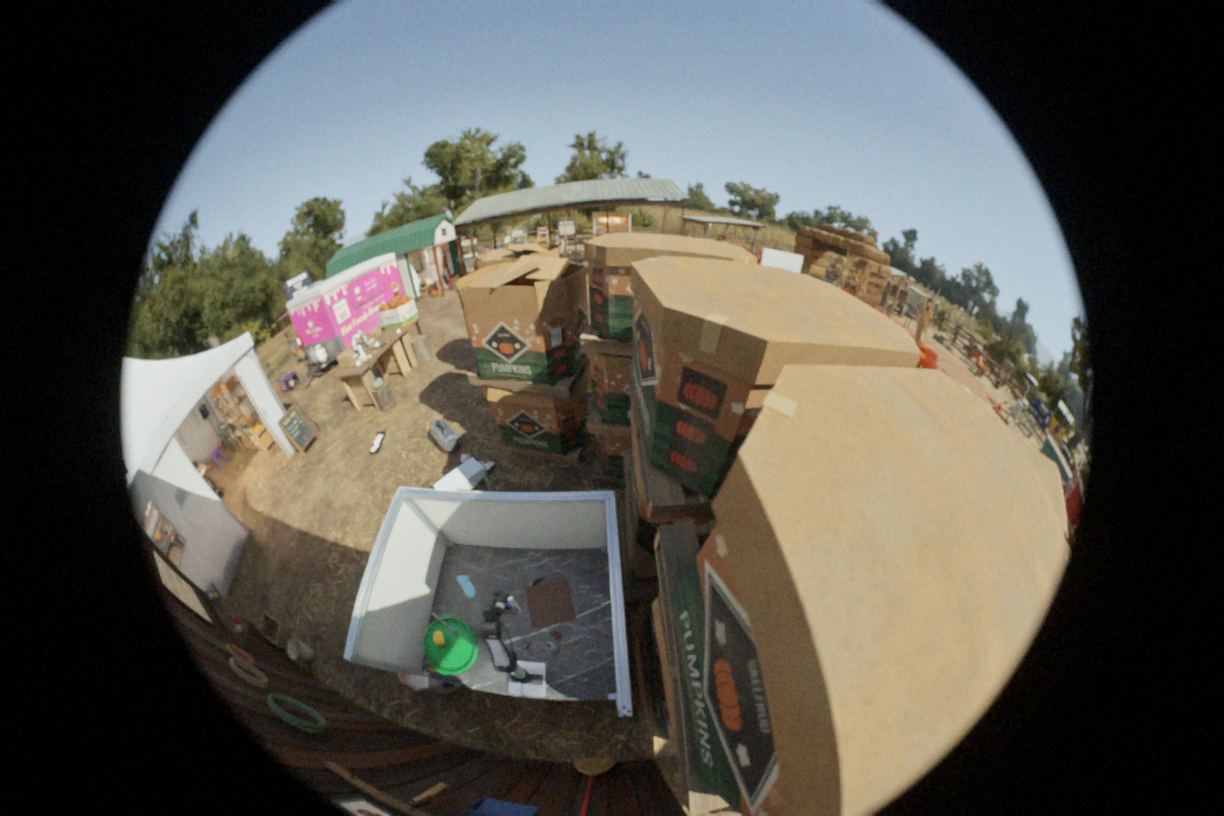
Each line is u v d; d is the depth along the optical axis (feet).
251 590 4.052
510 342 8.306
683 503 3.429
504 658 3.019
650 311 3.038
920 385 1.576
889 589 0.563
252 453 10.187
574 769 2.963
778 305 2.773
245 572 4.467
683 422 3.110
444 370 17.333
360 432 12.580
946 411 1.298
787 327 2.248
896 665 0.337
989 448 0.917
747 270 4.155
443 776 1.515
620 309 6.395
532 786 1.965
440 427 11.367
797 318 2.484
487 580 5.333
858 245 23.339
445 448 11.046
